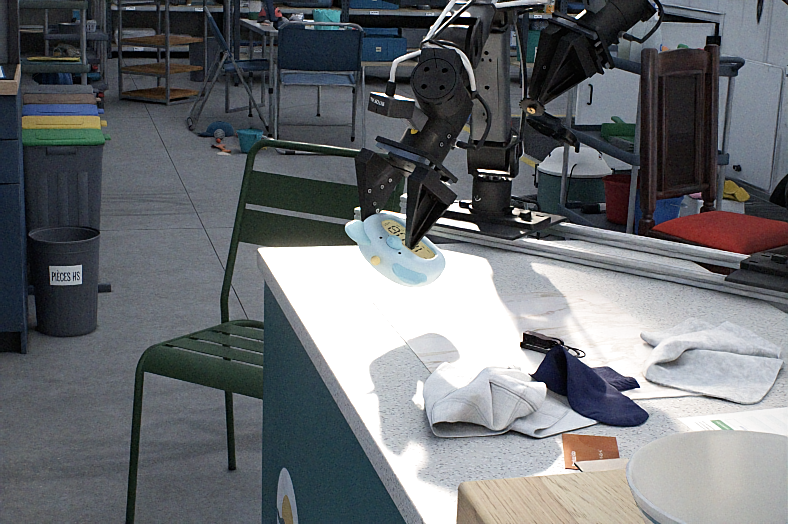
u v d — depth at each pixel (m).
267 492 1.997
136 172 7.114
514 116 9.785
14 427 3.556
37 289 4.313
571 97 5.662
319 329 1.575
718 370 1.458
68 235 4.455
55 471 3.289
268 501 1.990
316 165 7.520
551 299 1.736
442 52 1.562
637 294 1.783
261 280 5.101
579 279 1.847
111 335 4.366
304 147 3.090
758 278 1.790
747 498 0.632
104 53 9.128
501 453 1.226
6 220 4.001
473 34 1.639
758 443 0.637
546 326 1.618
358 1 13.110
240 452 3.457
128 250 5.470
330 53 7.857
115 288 4.911
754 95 7.302
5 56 4.282
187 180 6.954
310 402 1.625
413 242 1.619
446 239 3.668
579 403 1.345
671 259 1.982
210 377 2.787
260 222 3.151
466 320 1.629
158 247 5.539
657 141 4.240
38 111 5.380
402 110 1.572
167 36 9.478
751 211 6.776
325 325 1.592
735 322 1.672
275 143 3.126
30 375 3.959
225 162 7.502
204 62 9.950
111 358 4.141
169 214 6.153
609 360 1.499
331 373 1.434
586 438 1.268
